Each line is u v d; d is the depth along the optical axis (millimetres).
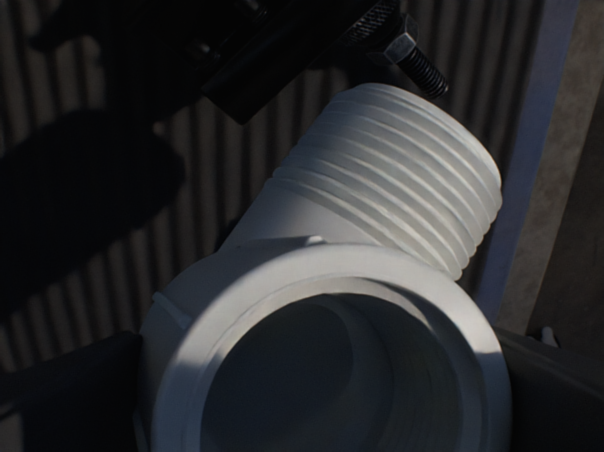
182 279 101
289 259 72
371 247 74
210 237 185
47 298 189
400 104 104
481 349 77
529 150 190
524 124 185
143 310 196
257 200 110
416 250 102
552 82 179
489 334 78
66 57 151
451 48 164
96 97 157
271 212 104
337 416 107
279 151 173
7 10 142
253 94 140
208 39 142
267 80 139
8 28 144
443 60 166
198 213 180
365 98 109
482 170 106
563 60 176
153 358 80
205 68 138
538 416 73
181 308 81
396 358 95
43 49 149
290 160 111
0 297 186
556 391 68
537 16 163
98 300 192
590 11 231
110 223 178
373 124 104
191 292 84
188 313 75
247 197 180
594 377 65
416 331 84
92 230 178
